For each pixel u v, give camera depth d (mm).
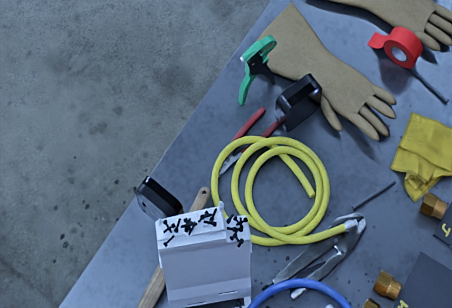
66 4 3402
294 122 2225
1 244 3101
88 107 3262
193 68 3303
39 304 3030
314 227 2154
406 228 2158
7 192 3162
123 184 3163
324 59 2274
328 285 2117
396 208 2175
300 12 2333
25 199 3153
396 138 2234
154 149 3203
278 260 2140
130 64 3314
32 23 3379
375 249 2143
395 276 2121
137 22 3371
